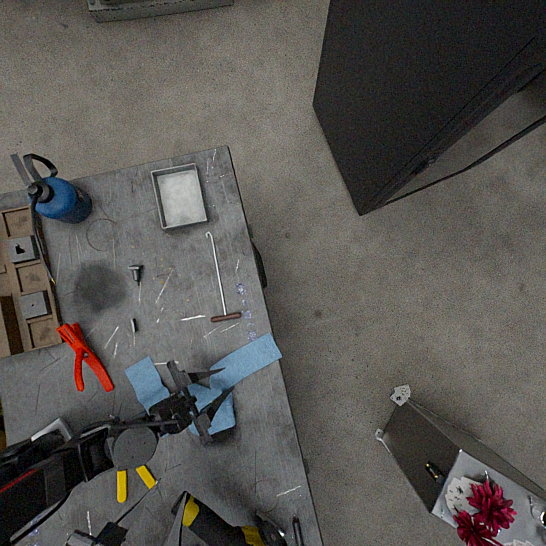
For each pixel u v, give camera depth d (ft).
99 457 1.940
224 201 2.658
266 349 2.595
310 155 5.512
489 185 5.484
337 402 5.329
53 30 5.601
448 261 5.430
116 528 1.486
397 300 5.402
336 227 5.457
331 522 5.249
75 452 1.852
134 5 5.418
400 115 3.024
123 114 5.544
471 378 5.345
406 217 5.463
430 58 2.393
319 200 5.478
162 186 2.658
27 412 2.586
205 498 2.556
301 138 5.524
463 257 5.432
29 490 1.654
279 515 2.549
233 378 2.586
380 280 5.417
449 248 5.439
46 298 2.560
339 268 5.426
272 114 5.543
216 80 5.569
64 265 2.636
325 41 3.929
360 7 2.987
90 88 5.563
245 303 2.620
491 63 1.959
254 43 5.596
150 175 2.668
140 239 2.645
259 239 5.450
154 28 5.607
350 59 3.514
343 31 3.431
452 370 5.351
